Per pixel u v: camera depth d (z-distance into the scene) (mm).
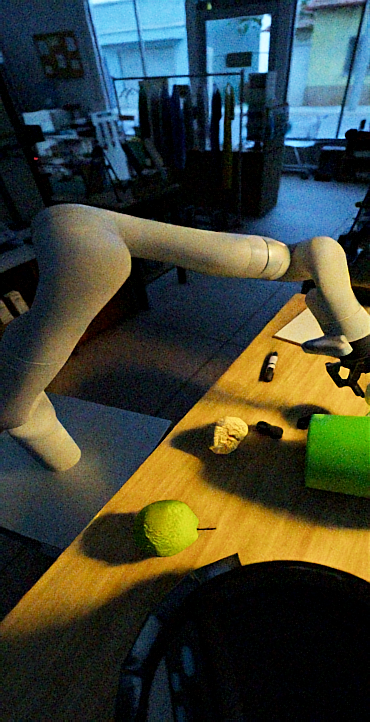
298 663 363
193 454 690
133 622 484
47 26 5616
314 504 602
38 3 5429
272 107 3314
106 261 357
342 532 564
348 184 4954
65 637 475
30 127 1697
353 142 4922
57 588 521
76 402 1017
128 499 624
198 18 4740
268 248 468
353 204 4266
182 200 4375
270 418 751
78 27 5432
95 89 6011
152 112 3174
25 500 789
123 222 411
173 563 540
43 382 551
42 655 461
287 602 405
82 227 350
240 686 351
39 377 528
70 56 5791
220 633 304
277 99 4998
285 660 365
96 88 6003
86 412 986
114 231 378
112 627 481
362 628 383
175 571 531
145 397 1903
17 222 1926
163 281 2934
